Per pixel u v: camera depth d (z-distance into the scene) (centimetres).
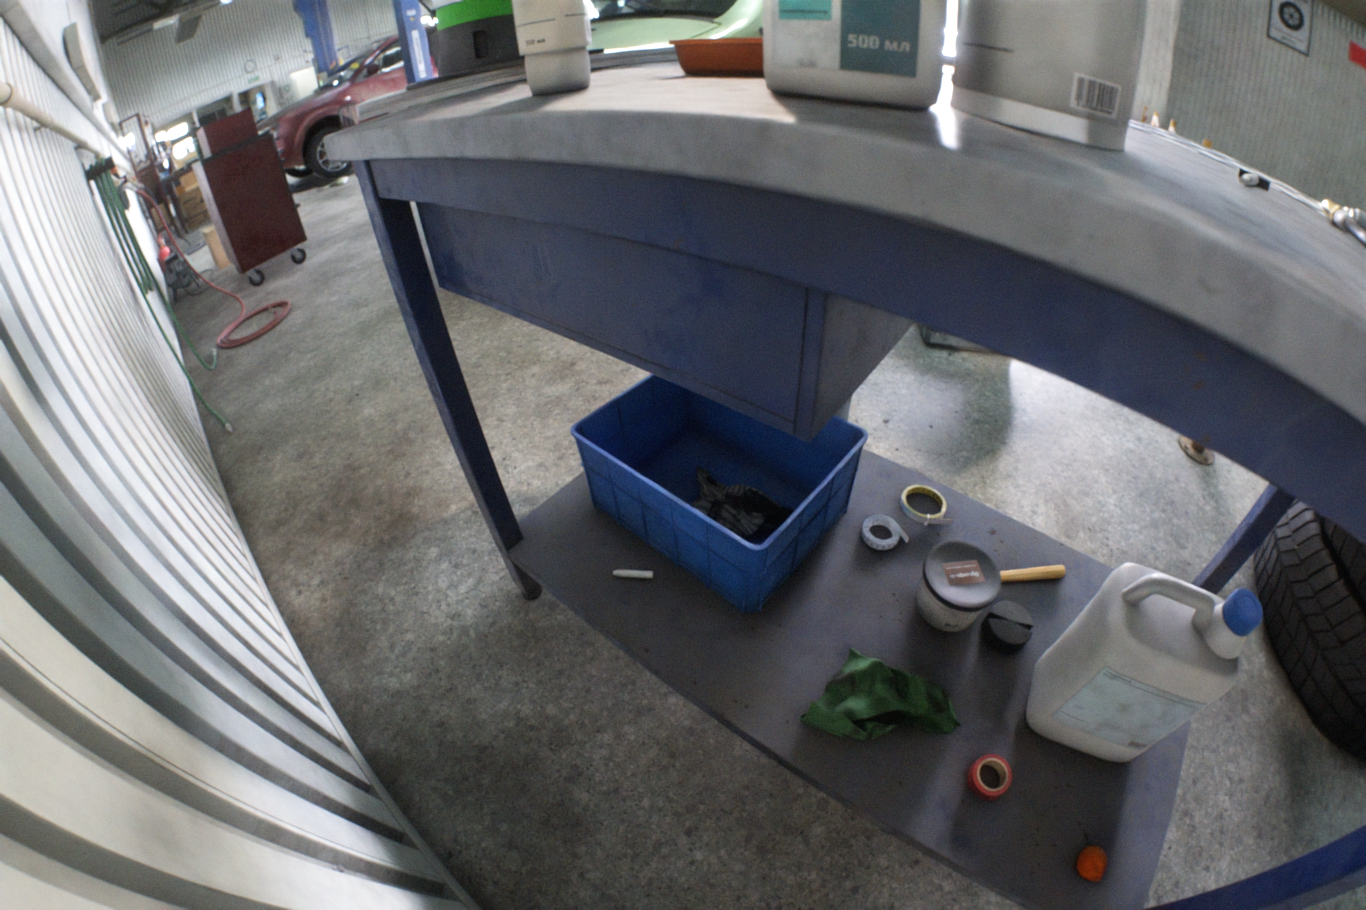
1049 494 109.1
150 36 631.6
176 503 71.1
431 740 79.1
